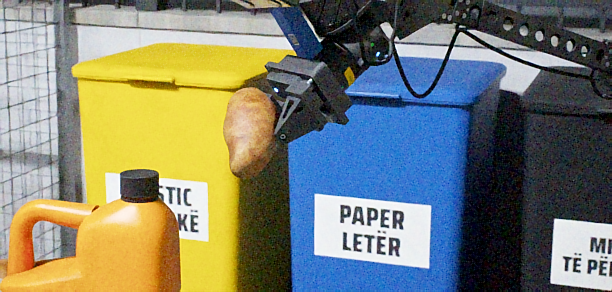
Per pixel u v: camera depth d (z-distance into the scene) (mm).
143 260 1145
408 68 2862
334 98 1107
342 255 2726
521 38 1272
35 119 3713
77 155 3688
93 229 1155
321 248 2741
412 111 2582
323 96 1105
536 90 2550
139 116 2823
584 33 3113
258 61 2944
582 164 2481
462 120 2554
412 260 2669
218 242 2833
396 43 3254
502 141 3209
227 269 2849
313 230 2737
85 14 3559
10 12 3648
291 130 1095
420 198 2626
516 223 3244
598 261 2520
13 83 3713
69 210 1187
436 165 2593
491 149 2979
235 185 2797
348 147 2655
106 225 1151
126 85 2814
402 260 2677
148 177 1154
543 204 2531
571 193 2504
